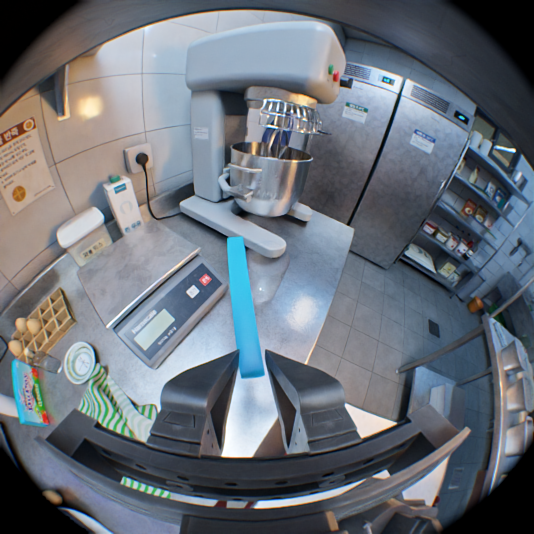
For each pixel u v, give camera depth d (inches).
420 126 34.34
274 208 19.59
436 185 42.19
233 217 22.28
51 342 8.21
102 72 6.63
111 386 8.63
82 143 9.96
